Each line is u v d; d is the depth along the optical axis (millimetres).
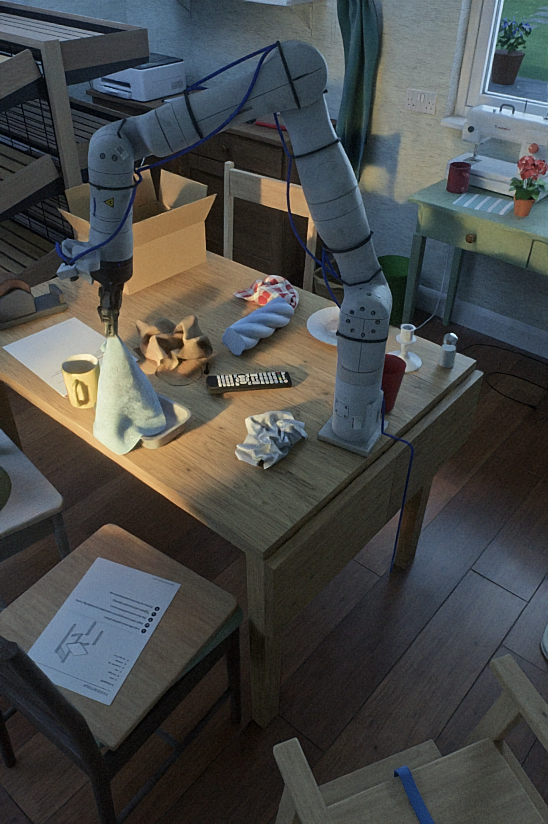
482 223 2401
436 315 3304
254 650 1500
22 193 2441
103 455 2487
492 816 1016
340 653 1858
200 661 1373
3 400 1930
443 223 2528
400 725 1699
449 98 2782
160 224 1832
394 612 1964
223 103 1009
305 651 1863
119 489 2350
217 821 1520
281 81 994
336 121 3126
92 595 1444
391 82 2899
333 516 1295
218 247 3490
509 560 2117
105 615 1405
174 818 1524
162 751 1643
